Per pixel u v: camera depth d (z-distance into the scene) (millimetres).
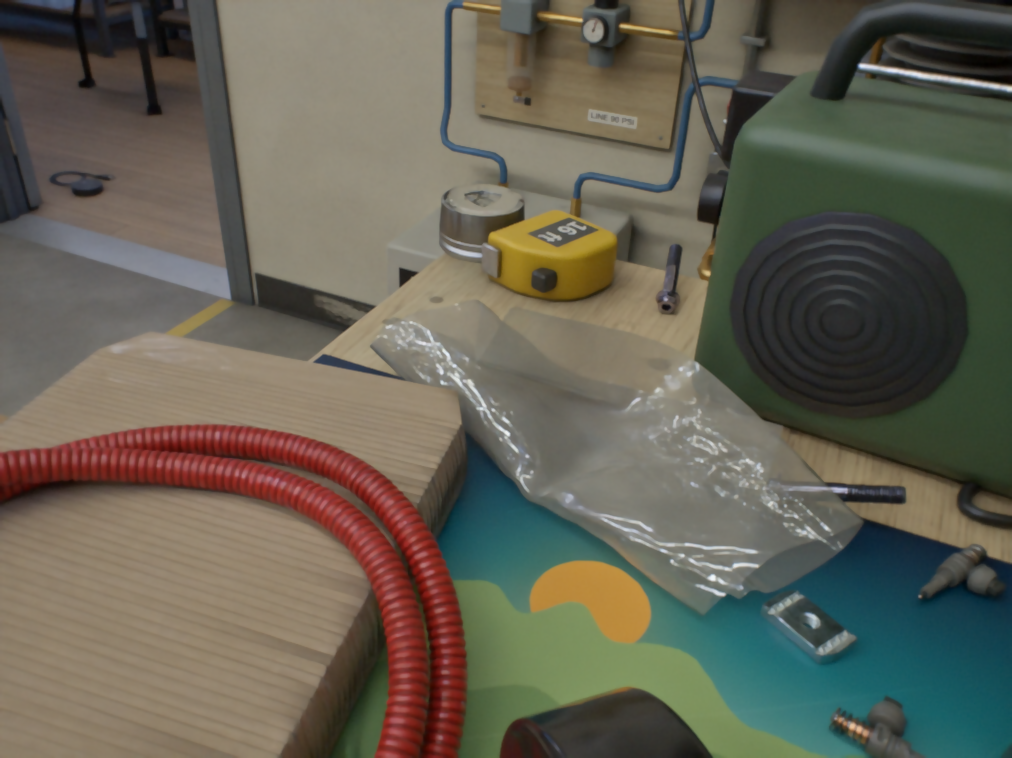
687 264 1820
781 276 455
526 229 631
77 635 307
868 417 470
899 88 490
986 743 337
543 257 604
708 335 496
